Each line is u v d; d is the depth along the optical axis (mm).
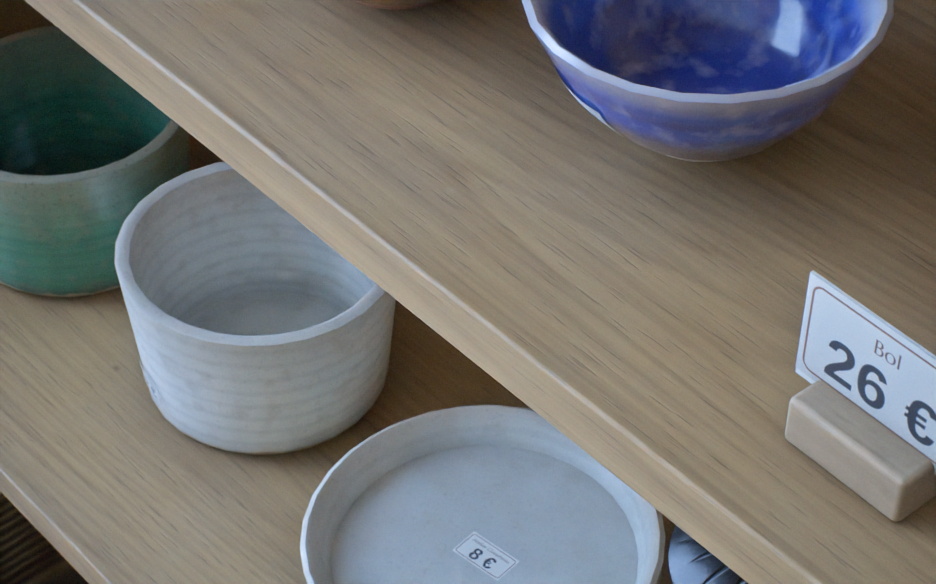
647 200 631
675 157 645
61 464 1023
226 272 1086
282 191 651
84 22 706
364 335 990
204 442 1024
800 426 550
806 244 617
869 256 613
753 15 668
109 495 1009
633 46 667
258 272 1092
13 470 1020
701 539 556
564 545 955
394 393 1060
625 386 574
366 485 980
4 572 1359
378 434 982
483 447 999
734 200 631
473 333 600
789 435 556
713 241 617
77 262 1084
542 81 673
